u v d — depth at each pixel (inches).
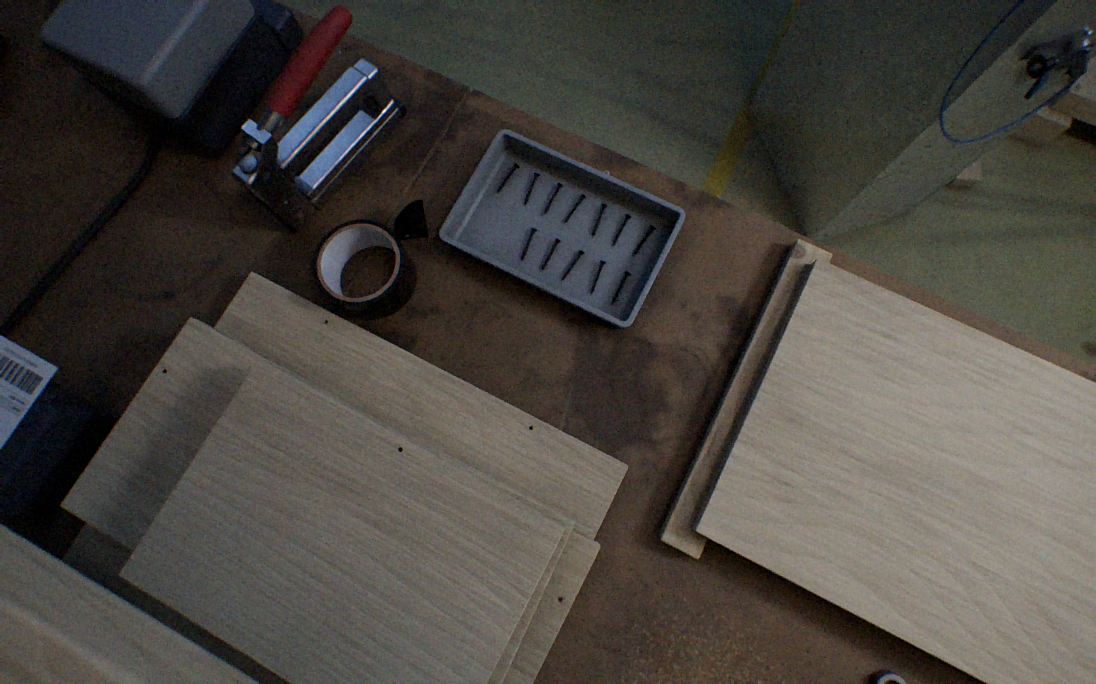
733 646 20.68
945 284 60.20
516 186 24.64
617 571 21.31
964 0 35.11
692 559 21.35
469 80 66.67
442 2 69.08
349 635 16.99
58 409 20.26
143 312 23.88
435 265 24.07
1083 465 20.34
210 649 20.21
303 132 21.63
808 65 51.88
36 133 25.82
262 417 18.45
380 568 17.38
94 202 25.02
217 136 24.57
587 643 20.80
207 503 17.90
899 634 19.28
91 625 4.47
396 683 16.69
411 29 68.34
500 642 16.87
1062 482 20.23
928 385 21.06
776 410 20.98
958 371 21.15
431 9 68.89
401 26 68.46
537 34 67.83
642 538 21.54
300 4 69.43
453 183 24.86
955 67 37.18
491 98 25.73
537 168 24.80
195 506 17.89
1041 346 22.80
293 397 18.57
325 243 22.34
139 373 23.32
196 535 17.70
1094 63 58.05
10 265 24.46
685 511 20.96
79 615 4.51
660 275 23.77
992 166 62.98
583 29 67.85
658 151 64.21
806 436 20.76
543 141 25.21
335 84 22.05
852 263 23.71
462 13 68.68
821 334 21.56
